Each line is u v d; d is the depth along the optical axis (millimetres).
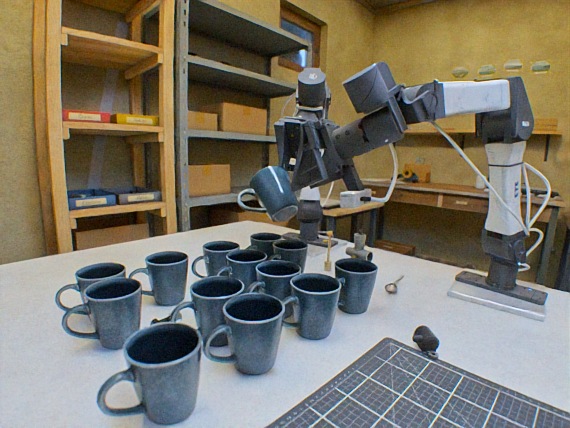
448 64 2657
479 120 607
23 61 1106
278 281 534
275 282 534
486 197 2018
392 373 418
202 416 337
